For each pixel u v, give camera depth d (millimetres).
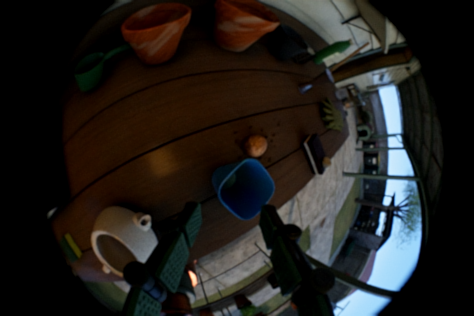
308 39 352
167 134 177
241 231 240
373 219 3946
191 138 196
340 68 1331
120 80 120
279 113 286
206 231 206
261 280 790
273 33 299
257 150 216
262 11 140
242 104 239
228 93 225
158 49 112
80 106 70
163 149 175
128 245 81
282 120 290
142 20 58
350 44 213
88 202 91
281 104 290
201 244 200
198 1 104
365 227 3639
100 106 105
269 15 144
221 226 220
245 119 243
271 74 279
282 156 289
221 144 221
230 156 229
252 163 148
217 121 217
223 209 223
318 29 282
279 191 286
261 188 167
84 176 91
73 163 71
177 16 91
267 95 270
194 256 192
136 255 83
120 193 136
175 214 187
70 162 65
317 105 383
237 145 235
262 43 270
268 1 149
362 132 3892
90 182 100
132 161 149
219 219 219
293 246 54
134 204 148
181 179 189
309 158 324
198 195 202
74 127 67
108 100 114
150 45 92
